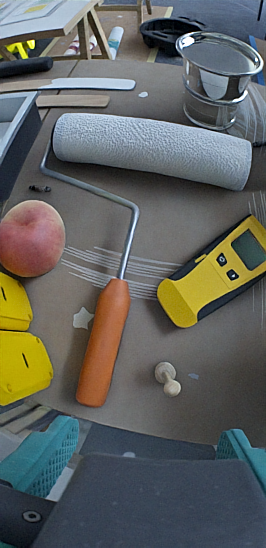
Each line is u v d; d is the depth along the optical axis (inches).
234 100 11.41
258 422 10.49
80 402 10.60
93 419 11.43
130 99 15.11
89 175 14.08
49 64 16.11
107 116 12.08
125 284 11.43
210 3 65.67
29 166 14.68
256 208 12.75
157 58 56.61
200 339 11.75
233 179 11.42
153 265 12.69
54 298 12.85
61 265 13.16
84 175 14.11
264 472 2.88
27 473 2.88
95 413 11.49
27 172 14.60
